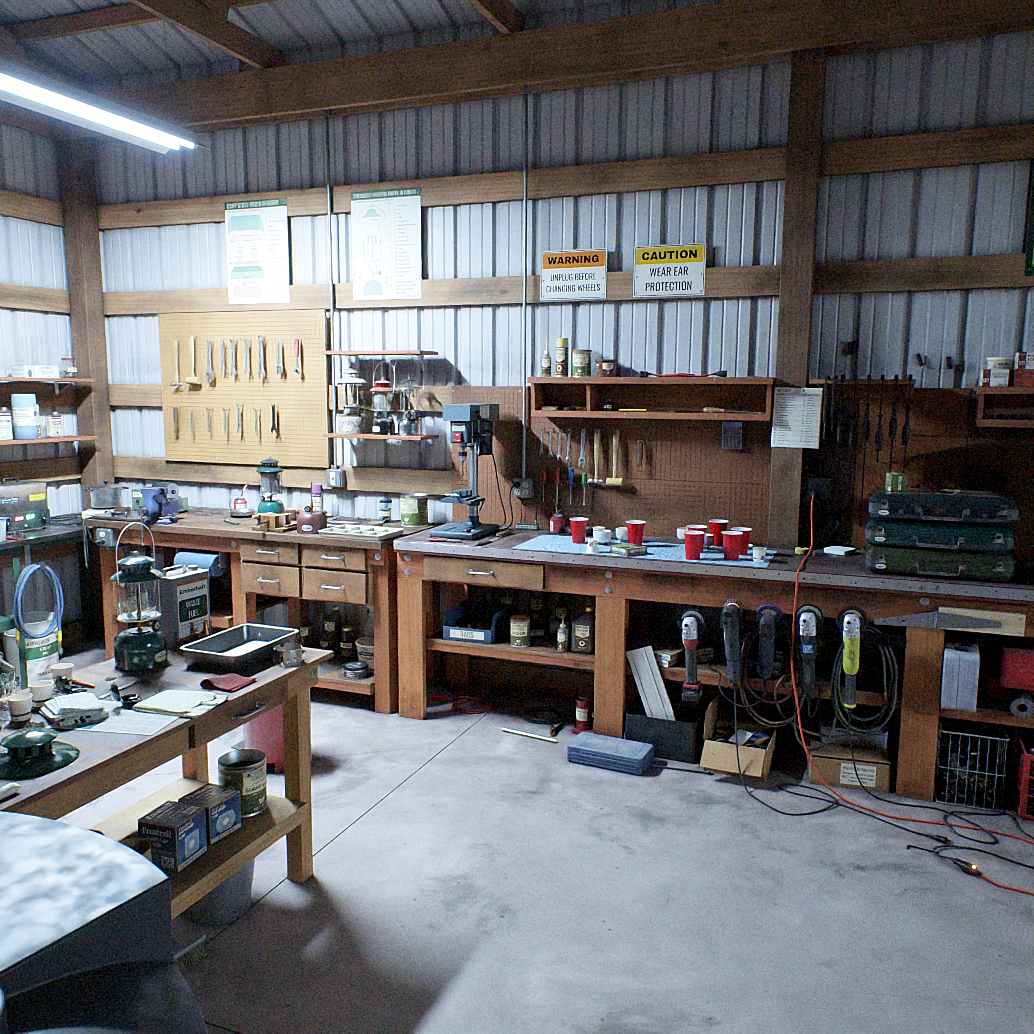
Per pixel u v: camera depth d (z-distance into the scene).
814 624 3.740
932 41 3.974
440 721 4.611
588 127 4.592
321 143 5.161
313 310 5.255
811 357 4.342
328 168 5.093
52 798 2.084
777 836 3.457
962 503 3.594
